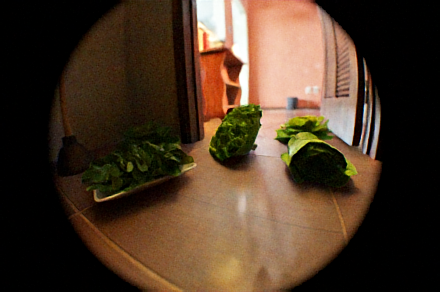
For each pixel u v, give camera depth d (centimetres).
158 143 54.1
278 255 16.3
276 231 20.0
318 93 274.6
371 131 41.9
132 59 74.6
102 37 63.5
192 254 17.2
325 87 96.7
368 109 44.4
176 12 55.9
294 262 15.0
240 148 43.3
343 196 25.5
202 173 39.3
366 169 34.2
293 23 261.4
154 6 61.1
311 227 19.8
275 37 283.3
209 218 23.4
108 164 30.0
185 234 20.4
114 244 18.1
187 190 31.7
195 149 60.5
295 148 33.2
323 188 29.0
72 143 40.9
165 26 61.1
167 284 13.4
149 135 53.8
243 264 15.6
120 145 53.2
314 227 19.7
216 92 138.0
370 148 42.4
